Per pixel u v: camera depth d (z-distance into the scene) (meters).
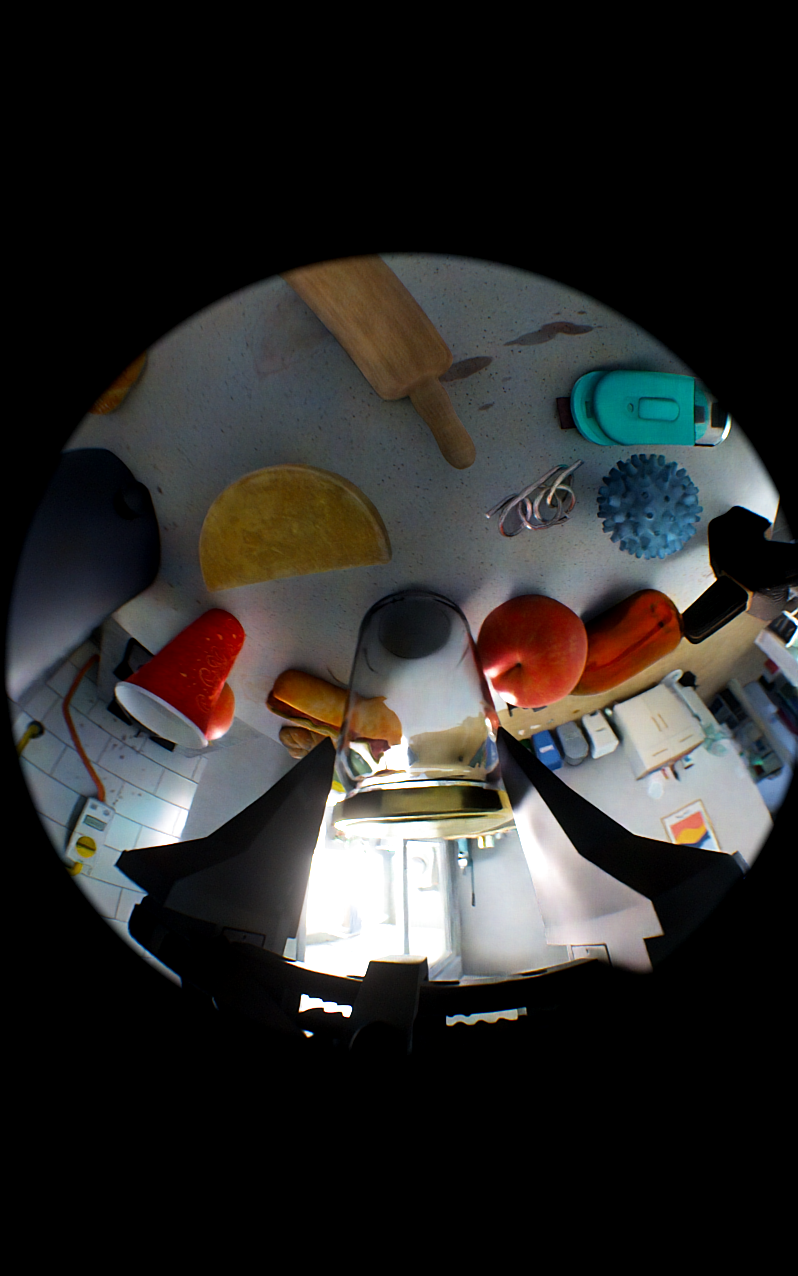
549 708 1.898
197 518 0.127
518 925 1.274
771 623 1.090
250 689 0.265
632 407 0.061
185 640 0.140
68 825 0.184
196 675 0.135
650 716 1.564
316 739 0.314
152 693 0.099
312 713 0.216
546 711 1.929
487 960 1.131
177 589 0.165
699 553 0.136
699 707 1.502
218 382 0.069
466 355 0.073
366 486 0.129
